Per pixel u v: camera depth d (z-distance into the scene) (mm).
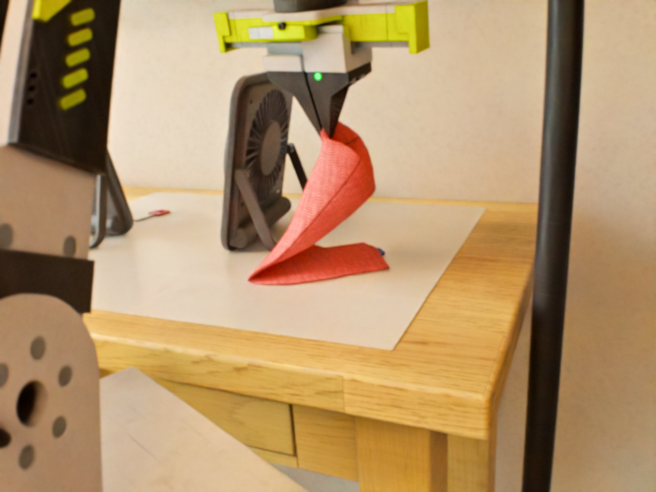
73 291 175
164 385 557
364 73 478
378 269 567
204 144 923
